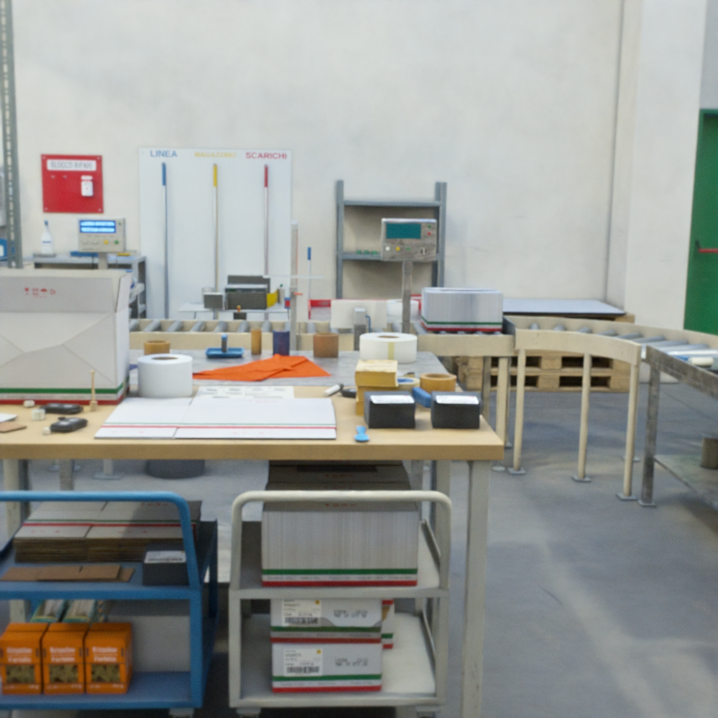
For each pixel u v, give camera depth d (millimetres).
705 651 3234
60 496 2342
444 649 2587
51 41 7531
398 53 7679
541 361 7318
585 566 3949
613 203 7910
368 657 2620
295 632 2598
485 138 7823
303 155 7772
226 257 7864
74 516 2844
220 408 2712
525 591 3693
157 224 7793
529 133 7834
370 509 2541
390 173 7831
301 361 3450
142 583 2540
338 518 2525
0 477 5004
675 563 3997
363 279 7961
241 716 2588
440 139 7806
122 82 7609
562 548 4143
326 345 3572
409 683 2683
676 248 7575
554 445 5815
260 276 6085
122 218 4804
